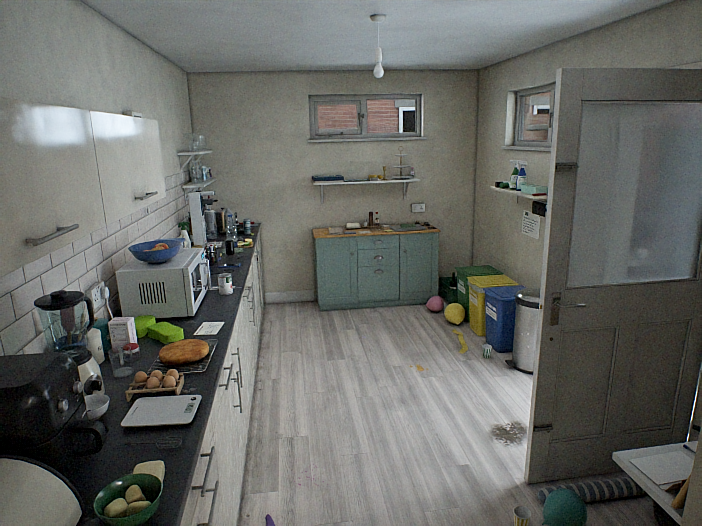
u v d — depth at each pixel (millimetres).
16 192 1008
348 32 3066
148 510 1051
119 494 1136
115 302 2429
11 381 1123
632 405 2408
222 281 2692
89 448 1248
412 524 2212
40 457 1118
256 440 2874
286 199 5029
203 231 3895
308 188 5030
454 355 3923
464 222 5343
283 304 5249
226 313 2426
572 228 2111
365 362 3845
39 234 1095
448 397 3294
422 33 3148
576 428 2398
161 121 3573
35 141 1097
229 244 3623
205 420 1510
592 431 2416
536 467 2411
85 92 2205
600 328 2258
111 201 1563
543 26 2995
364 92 4861
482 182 5046
